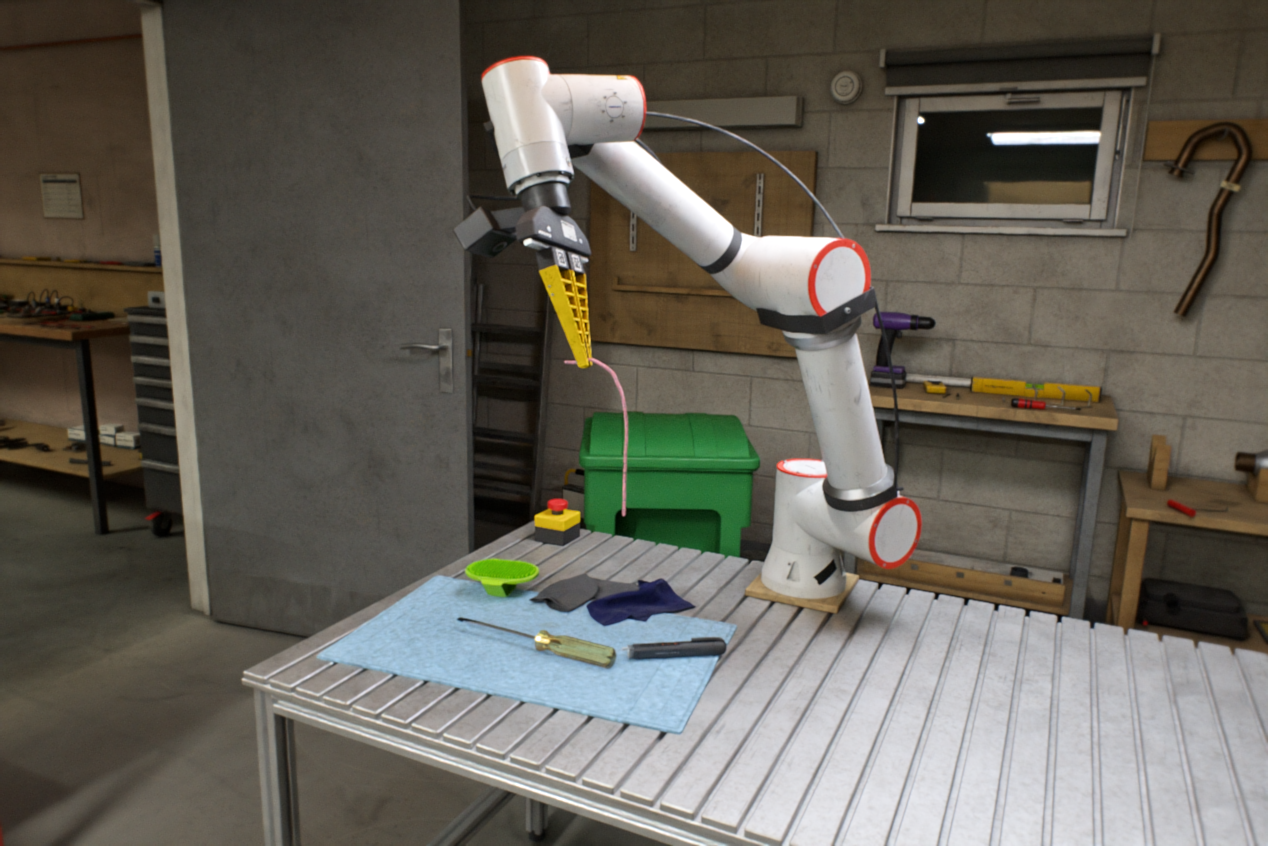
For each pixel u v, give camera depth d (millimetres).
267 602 3066
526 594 1566
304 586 3008
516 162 1035
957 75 3098
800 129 3367
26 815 2126
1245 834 984
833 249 1247
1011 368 3211
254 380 2908
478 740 1142
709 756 1106
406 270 2676
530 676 1283
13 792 2209
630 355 3827
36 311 4165
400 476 2819
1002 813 1030
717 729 1166
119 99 4254
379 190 2651
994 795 1042
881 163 3269
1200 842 988
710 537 2628
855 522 1419
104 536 3974
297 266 2780
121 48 4189
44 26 4377
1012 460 3265
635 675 1293
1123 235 2968
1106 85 2915
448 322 2669
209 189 2818
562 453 4055
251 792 2230
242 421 2953
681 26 3484
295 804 1351
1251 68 2772
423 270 2660
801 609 1570
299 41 2633
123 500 4480
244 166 2766
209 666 2848
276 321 2841
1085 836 975
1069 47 2912
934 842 960
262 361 2885
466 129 2570
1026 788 1057
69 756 2360
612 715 1186
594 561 1739
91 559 3707
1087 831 983
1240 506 2715
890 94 3191
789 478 1546
